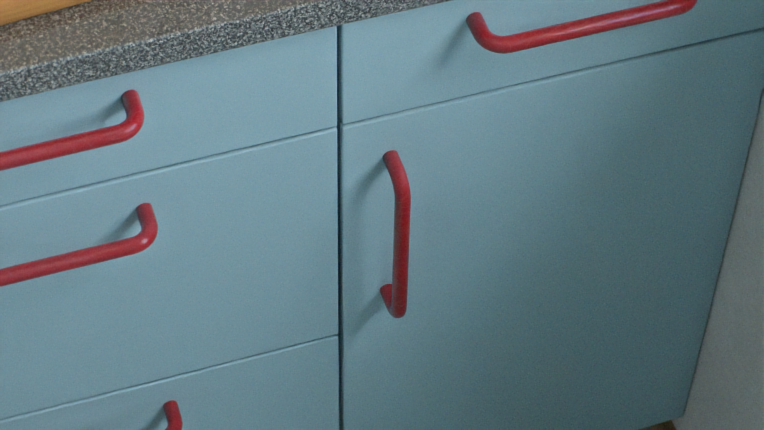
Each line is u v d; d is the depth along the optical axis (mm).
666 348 2060
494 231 1793
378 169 1668
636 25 1636
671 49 1681
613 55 1656
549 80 1654
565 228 1828
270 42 1504
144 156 1555
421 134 1651
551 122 1698
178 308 1722
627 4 1611
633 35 1645
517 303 1897
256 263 1711
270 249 1702
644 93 1711
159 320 1727
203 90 1520
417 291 1825
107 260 1570
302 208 1673
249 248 1691
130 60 1440
